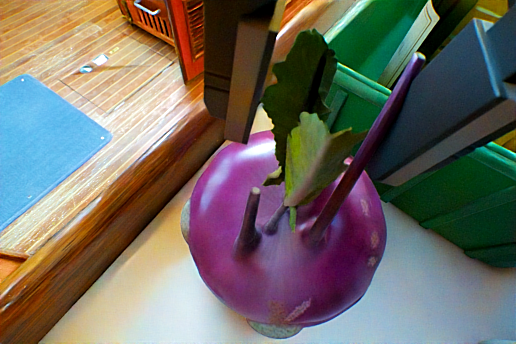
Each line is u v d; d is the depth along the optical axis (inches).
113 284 6.16
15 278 4.74
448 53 2.24
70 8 67.62
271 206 4.35
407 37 6.21
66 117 51.36
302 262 3.98
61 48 60.60
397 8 9.27
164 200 6.92
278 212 3.61
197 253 4.51
